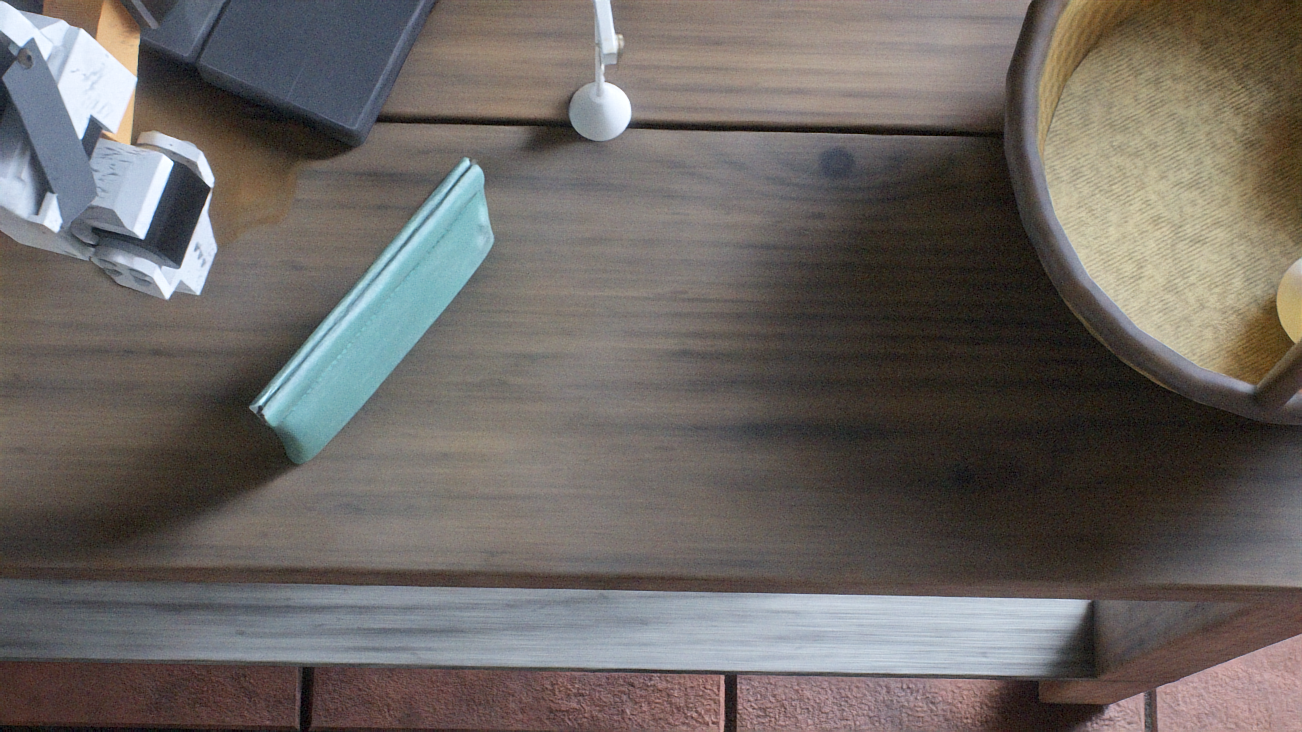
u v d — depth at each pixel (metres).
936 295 0.923
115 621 1.484
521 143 0.932
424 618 1.489
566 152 0.931
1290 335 0.890
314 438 0.875
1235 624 1.190
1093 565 0.901
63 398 0.904
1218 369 0.900
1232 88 0.929
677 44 0.942
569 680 1.683
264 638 1.484
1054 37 0.881
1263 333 0.906
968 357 0.918
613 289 0.920
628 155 0.932
